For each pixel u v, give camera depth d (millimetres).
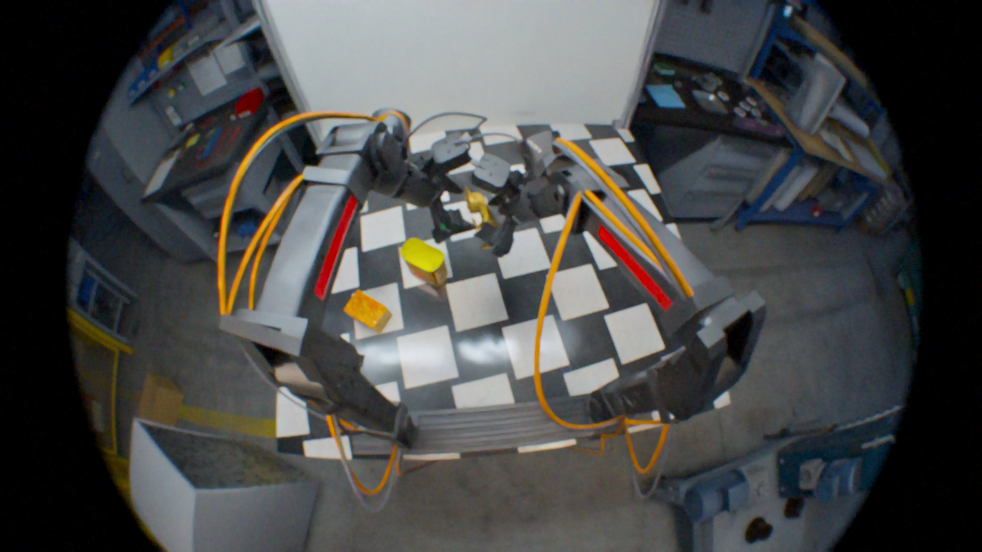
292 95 745
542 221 849
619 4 625
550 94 919
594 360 690
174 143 1210
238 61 1023
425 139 1002
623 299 751
